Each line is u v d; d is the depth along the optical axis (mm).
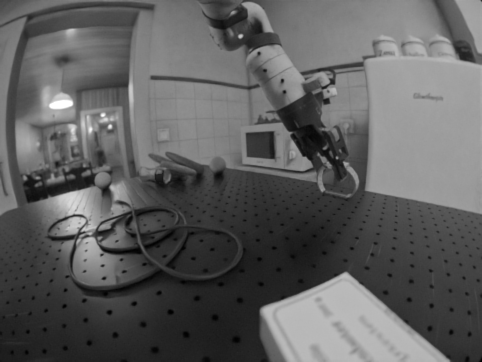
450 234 120
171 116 1089
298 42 1010
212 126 1316
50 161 4655
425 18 290
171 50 972
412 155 335
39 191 1328
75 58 1528
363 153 899
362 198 297
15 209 274
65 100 1571
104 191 463
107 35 1395
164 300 117
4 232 139
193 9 968
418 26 360
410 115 314
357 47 726
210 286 137
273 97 260
